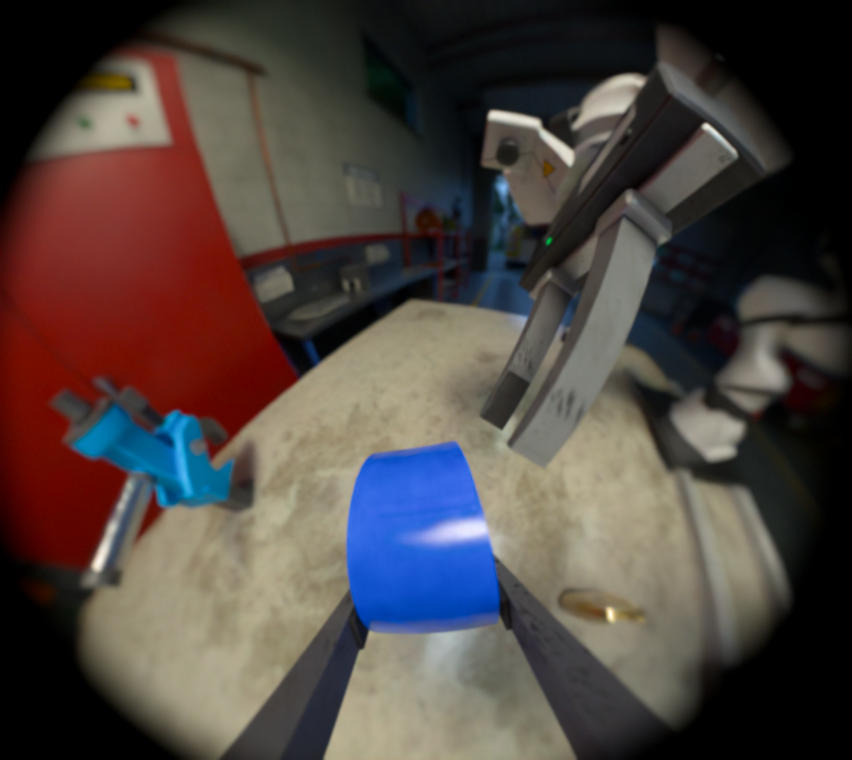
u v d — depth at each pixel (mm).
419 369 503
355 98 679
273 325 1051
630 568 101
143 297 205
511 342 583
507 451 298
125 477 183
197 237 276
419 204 2189
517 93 1137
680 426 194
